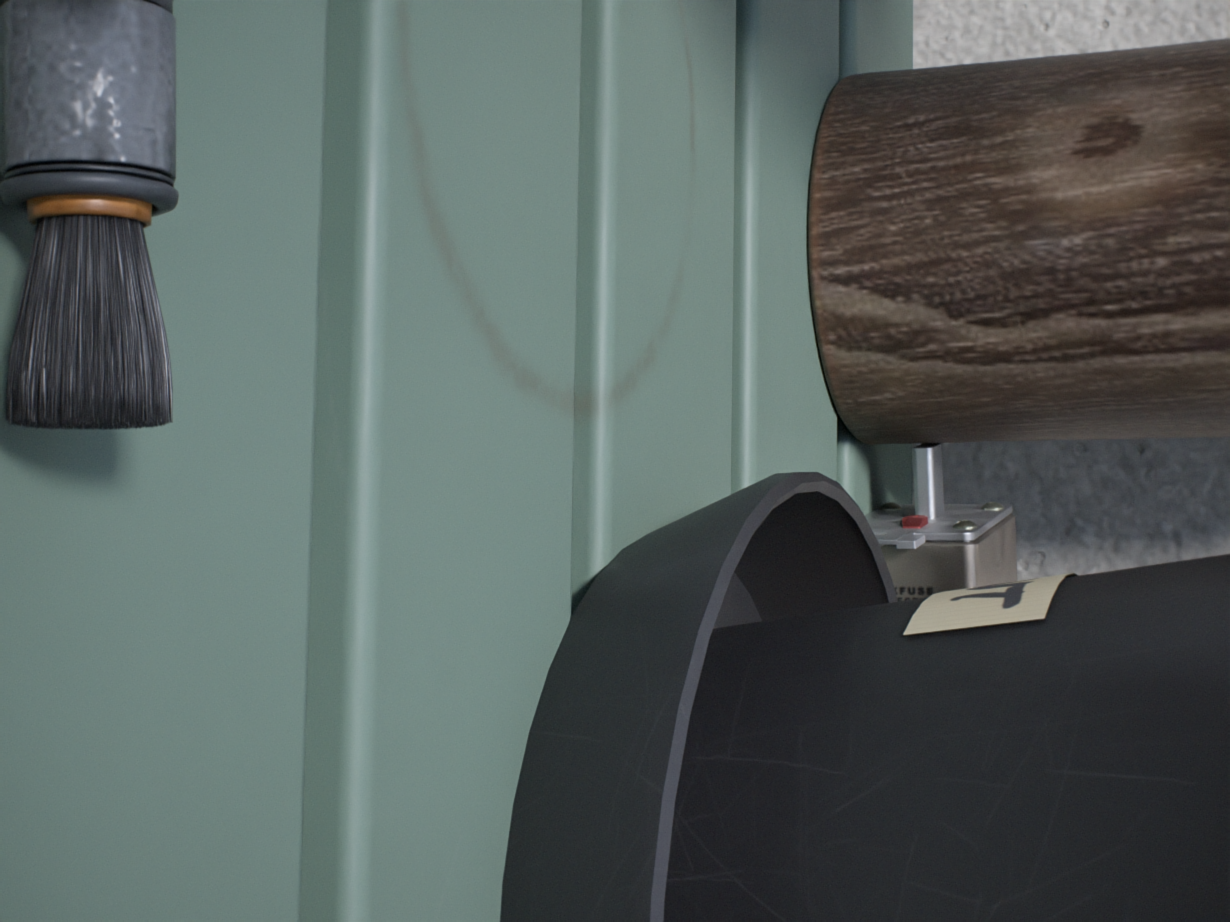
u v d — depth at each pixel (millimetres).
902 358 344
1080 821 201
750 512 238
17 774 142
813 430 346
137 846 156
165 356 138
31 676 144
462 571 212
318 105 185
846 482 372
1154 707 206
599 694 222
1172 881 193
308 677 194
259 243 174
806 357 343
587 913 208
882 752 219
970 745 214
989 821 207
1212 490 411
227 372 169
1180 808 196
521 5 230
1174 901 192
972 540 347
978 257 330
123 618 154
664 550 241
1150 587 228
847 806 217
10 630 142
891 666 230
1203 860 192
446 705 208
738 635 255
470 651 213
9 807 141
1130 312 323
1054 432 354
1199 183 315
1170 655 211
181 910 161
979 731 215
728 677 243
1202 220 314
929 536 349
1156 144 320
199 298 165
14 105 134
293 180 180
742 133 318
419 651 202
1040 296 328
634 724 214
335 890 190
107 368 134
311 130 183
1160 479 416
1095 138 325
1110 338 327
